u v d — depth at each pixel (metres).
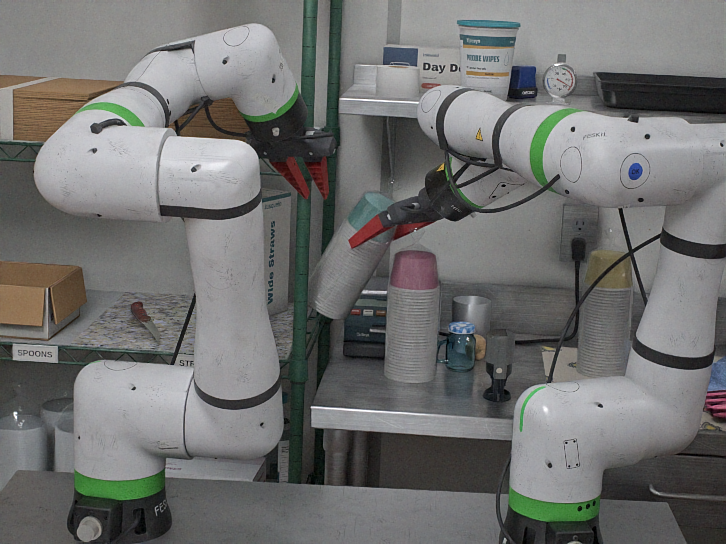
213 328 1.958
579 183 1.938
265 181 3.002
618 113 2.605
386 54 2.807
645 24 2.870
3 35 2.983
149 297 2.994
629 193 1.935
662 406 2.125
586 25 2.880
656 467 2.435
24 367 3.133
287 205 2.877
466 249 2.996
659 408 2.125
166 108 2.094
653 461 2.433
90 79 2.987
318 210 3.005
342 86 2.947
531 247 2.984
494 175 2.368
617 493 2.450
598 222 2.961
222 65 2.209
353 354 2.754
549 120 2.022
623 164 1.910
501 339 2.502
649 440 2.121
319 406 2.462
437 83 2.807
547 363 2.779
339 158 2.978
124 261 3.064
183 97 2.176
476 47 2.663
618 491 2.450
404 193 2.982
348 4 2.911
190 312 2.133
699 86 2.616
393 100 2.636
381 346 2.751
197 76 2.222
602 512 2.298
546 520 2.080
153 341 2.664
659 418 2.123
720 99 2.623
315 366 3.077
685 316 2.087
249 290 1.930
